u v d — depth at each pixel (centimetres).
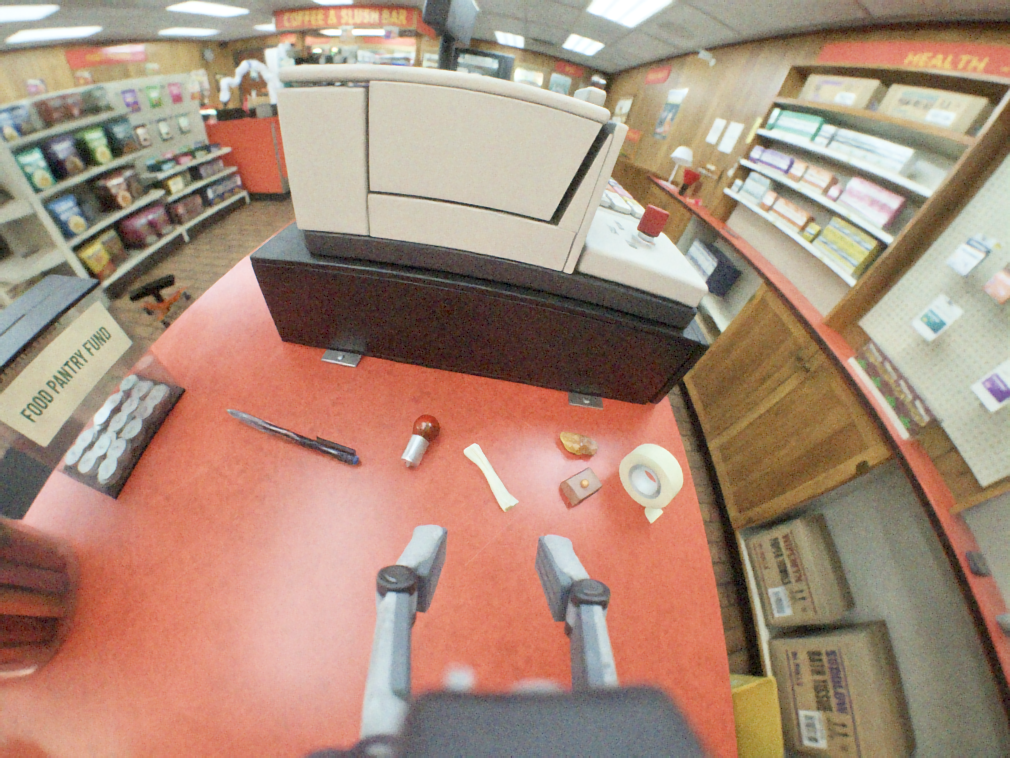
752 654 78.7
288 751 8.5
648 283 21.9
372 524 19.2
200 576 13.0
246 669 10.7
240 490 17.6
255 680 10.5
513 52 429.5
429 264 21.5
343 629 14.3
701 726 12.6
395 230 19.3
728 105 158.7
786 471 90.1
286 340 27.2
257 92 443.0
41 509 9.6
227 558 14.5
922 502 40.0
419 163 15.8
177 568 12.7
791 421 92.4
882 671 37.2
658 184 212.9
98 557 10.4
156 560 12.3
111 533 11.7
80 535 10.4
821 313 102.6
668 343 25.1
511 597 18.0
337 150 14.7
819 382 82.2
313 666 12.3
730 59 147.0
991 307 34.2
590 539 21.8
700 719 13.0
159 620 10.2
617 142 14.2
